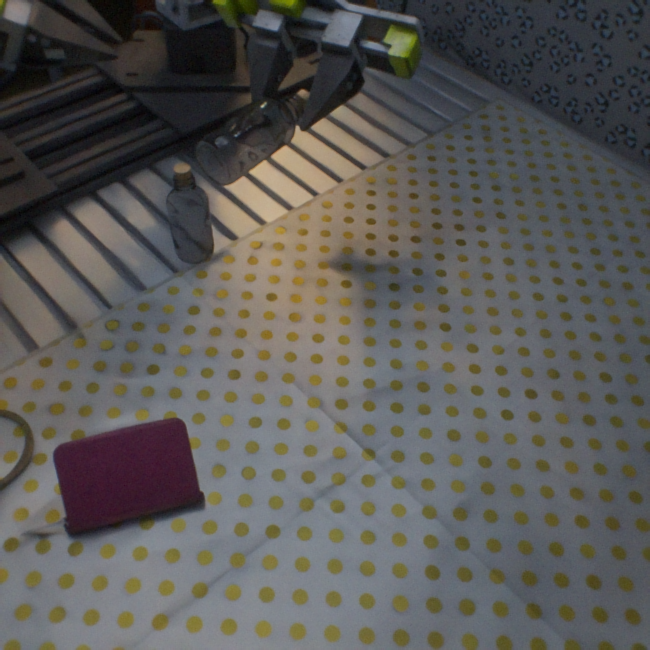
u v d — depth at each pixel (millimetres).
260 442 582
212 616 491
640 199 807
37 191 716
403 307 684
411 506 551
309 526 537
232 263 712
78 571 507
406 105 910
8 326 650
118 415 592
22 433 577
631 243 758
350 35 521
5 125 820
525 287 709
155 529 530
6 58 469
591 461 584
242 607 496
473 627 494
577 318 685
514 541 536
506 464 579
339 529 536
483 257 734
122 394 606
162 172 803
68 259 708
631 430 605
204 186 789
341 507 548
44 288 681
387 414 605
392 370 635
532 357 652
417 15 990
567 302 698
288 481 560
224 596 500
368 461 575
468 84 949
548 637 492
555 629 495
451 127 882
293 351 644
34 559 511
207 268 706
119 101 837
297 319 669
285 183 798
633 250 751
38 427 581
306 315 672
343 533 534
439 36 979
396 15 519
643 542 540
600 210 791
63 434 578
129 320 659
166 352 637
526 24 869
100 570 508
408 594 507
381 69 678
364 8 528
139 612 490
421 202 786
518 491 563
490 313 684
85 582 502
